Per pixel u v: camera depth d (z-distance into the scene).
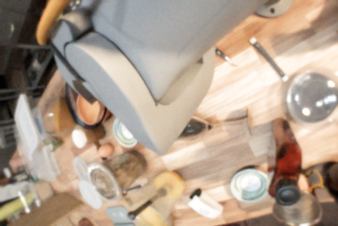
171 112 0.104
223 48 0.373
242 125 0.384
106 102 0.096
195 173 0.460
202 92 0.138
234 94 0.381
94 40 0.068
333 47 0.264
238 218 0.422
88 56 0.066
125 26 0.055
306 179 0.282
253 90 0.360
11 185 1.131
